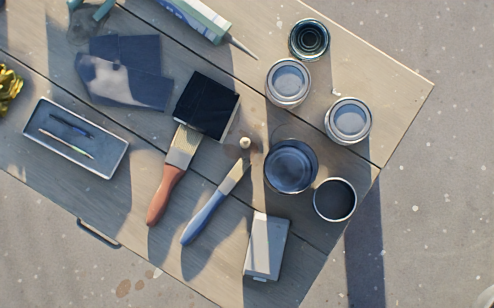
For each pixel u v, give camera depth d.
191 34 2.821
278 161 2.806
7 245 3.619
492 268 3.615
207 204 2.793
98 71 2.804
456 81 3.638
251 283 2.797
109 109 2.814
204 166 2.808
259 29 2.822
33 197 3.625
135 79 2.809
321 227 2.802
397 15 3.646
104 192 2.805
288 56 2.819
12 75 2.803
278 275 2.743
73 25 2.822
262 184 2.807
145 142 2.811
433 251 3.618
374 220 3.621
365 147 2.810
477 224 3.621
